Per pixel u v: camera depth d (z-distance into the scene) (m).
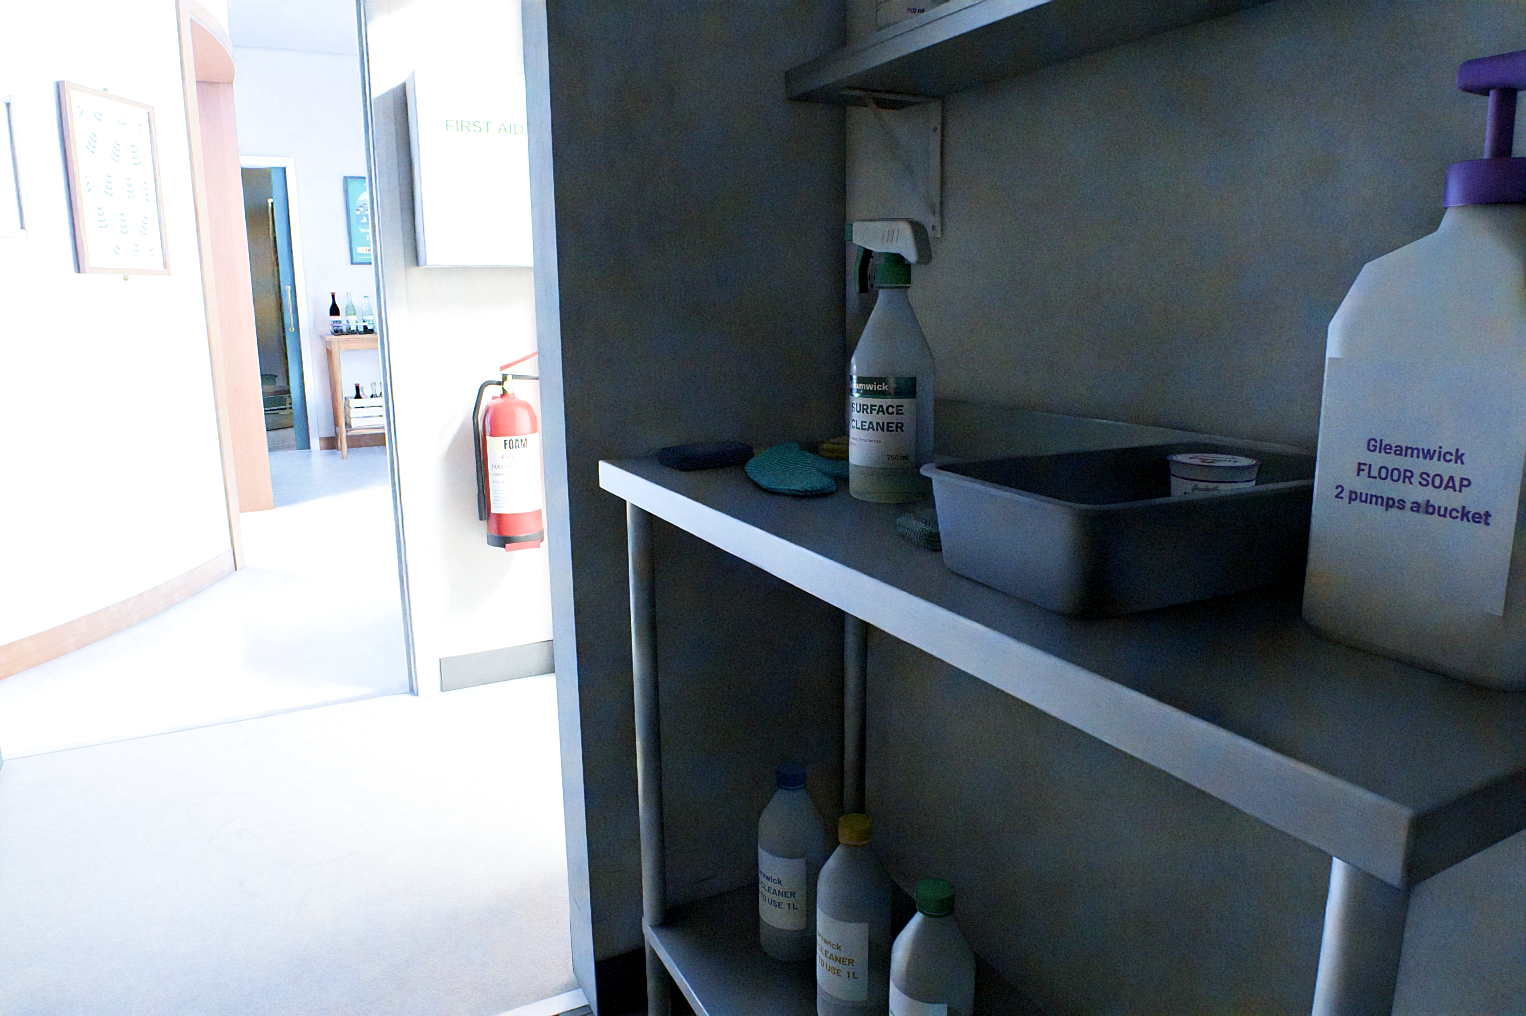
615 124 1.262
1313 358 0.820
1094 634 0.578
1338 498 0.541
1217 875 0.958
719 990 1.207
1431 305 0.490
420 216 2.419
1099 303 1.025
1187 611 0.618
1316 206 0.803
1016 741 1.212
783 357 1.429
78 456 3.088
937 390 1.286
